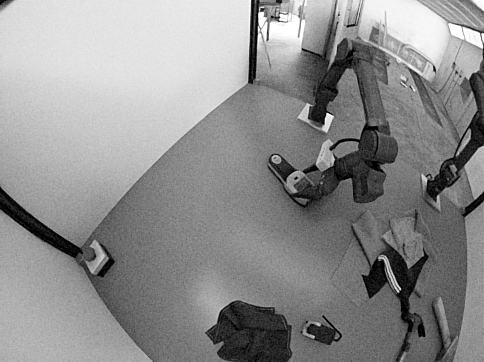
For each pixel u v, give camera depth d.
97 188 0.443
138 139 0.519
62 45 0.197
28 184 0.233
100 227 0.484
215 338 0.330
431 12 2.486
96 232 0.473
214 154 0.649
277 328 0.331
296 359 0.308
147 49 0.392
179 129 0.667
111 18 0.259
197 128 0.725
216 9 0.497
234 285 0.420
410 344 0.244
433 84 4.042
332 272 0.429
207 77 0.657
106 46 0.291
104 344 0.216
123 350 0.249
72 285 0.283
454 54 2.362
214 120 0.752
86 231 0.446
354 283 0.403
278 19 5.092
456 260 0.363
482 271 0.218
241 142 0.682
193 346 0.329
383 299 0.364
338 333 0.332
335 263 0.442
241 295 0.406
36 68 0.168
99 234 0.471
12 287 0.096
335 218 0.517
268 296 0.404
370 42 5.276
